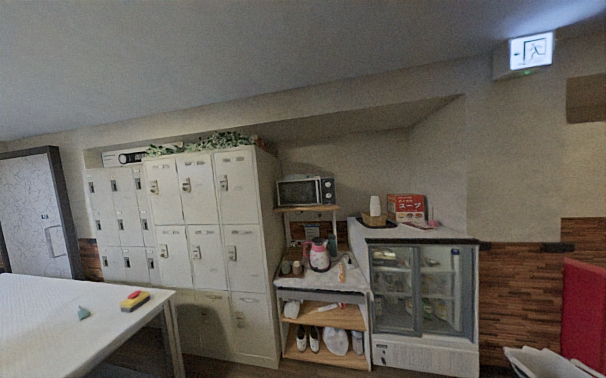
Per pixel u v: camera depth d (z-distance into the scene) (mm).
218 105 851
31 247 1110
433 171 847
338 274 779
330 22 460
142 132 962
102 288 714
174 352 644
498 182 646
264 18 437
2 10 381
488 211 662
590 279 573
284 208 853
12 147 1204
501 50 580
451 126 717
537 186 624
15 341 473
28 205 1075
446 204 778
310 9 422
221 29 460
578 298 604
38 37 449
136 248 1027
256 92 783
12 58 510
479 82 629
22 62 528
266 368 784
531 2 440
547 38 539
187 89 725
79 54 511
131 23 428
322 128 960
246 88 746
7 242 1159
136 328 524
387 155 1075
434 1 422
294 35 493
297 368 776
